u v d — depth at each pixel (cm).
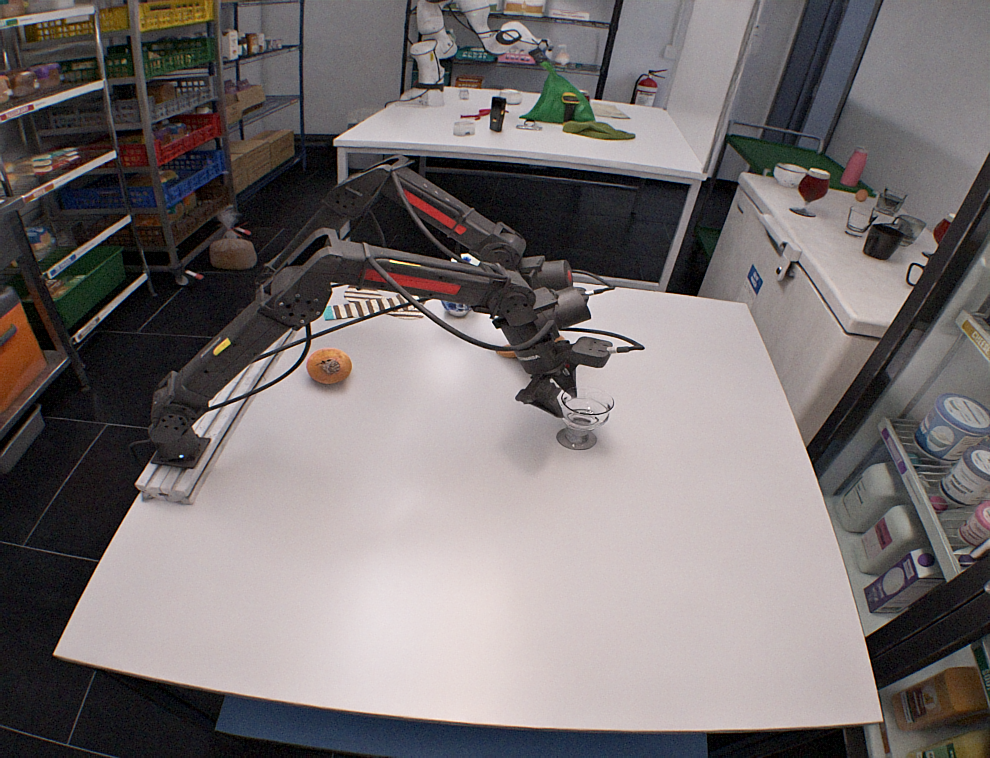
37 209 208.0
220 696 123.5
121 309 238.9
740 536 90.5
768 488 99.1
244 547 78.8
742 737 130.5
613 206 381.2
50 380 174.3
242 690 62.9
